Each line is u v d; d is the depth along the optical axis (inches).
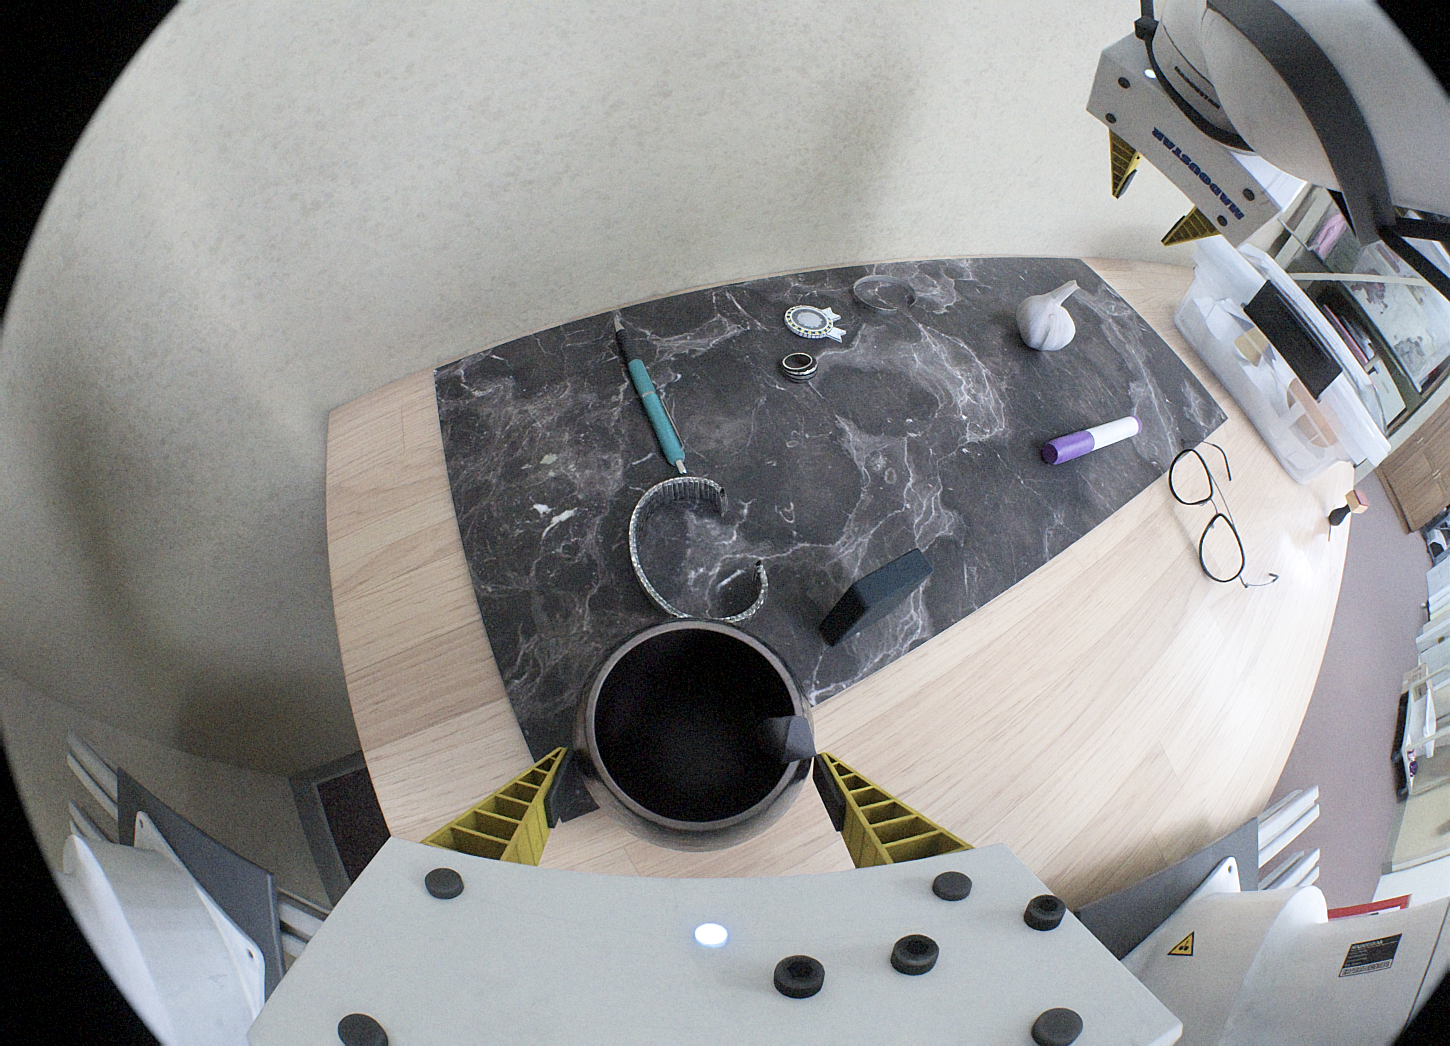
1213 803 9.13
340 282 8.02
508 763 7.74
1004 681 10.10
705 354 12.94
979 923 2.12
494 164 8.18
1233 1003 3.03
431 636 8.49
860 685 9.61
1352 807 43.51
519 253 10.63
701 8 6.87
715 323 13.61
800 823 8.18
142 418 5.41
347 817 30.06
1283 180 3.98
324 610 16.52
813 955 1.98
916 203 15.42
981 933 2.04
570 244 11.24
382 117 5.55
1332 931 2.59
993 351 15.38
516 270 11.00
